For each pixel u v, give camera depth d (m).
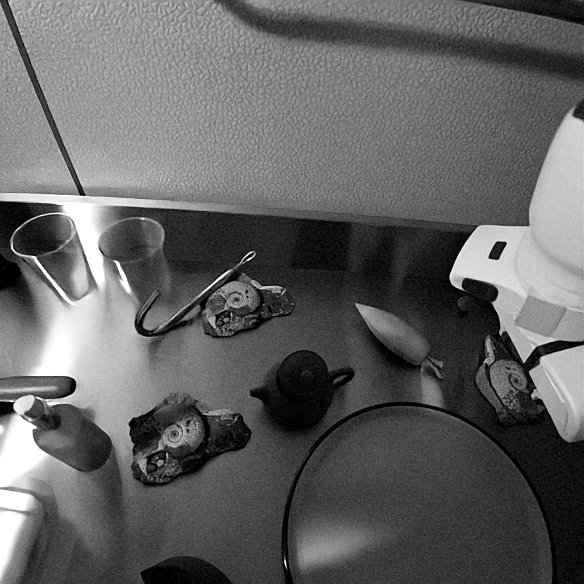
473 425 0.402
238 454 0.386
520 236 0.294
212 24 0.329
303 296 0.524
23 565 0.306
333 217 0.482
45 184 0.483
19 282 0.507
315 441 0.400
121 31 0.333
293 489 0.351
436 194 0.474
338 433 0.394
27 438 0.378
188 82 0.374
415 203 0.488
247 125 0.411
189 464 0.363
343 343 0.480
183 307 0.478
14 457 0.364
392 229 0.484
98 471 0.364
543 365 0.294
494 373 0.439
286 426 0.408
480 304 0.535
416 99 0.378
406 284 0.550
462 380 0.456
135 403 0.412
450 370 0.464
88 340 0.458
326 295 0.527
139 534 0.332
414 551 0.331
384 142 0.420
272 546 0.335
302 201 0.494
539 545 0.334
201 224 0.492
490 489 0.368
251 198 0.494
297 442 0.398
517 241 0.293
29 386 0.372
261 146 0.432
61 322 0.471
